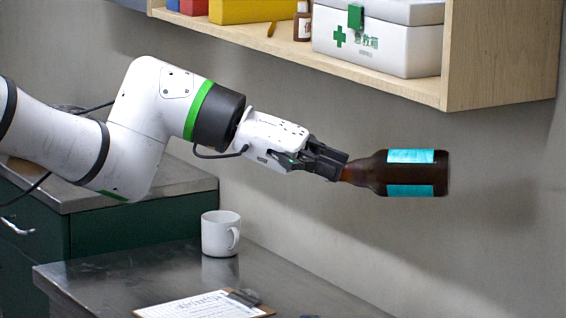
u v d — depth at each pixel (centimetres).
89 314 252.8
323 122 266.8
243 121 206.6
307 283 270.5
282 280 271.7
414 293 249.3
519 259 224.0
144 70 207.9
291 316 253.2
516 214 223.3
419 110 241.2
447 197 237.8
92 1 347.0
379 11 213.9
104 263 277.5
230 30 248.4
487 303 232.3
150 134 207.2
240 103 208.6
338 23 223.6
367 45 217.7
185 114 206.2
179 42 311.1
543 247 218.7
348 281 266.7
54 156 198.8
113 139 204.7
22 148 195.2
